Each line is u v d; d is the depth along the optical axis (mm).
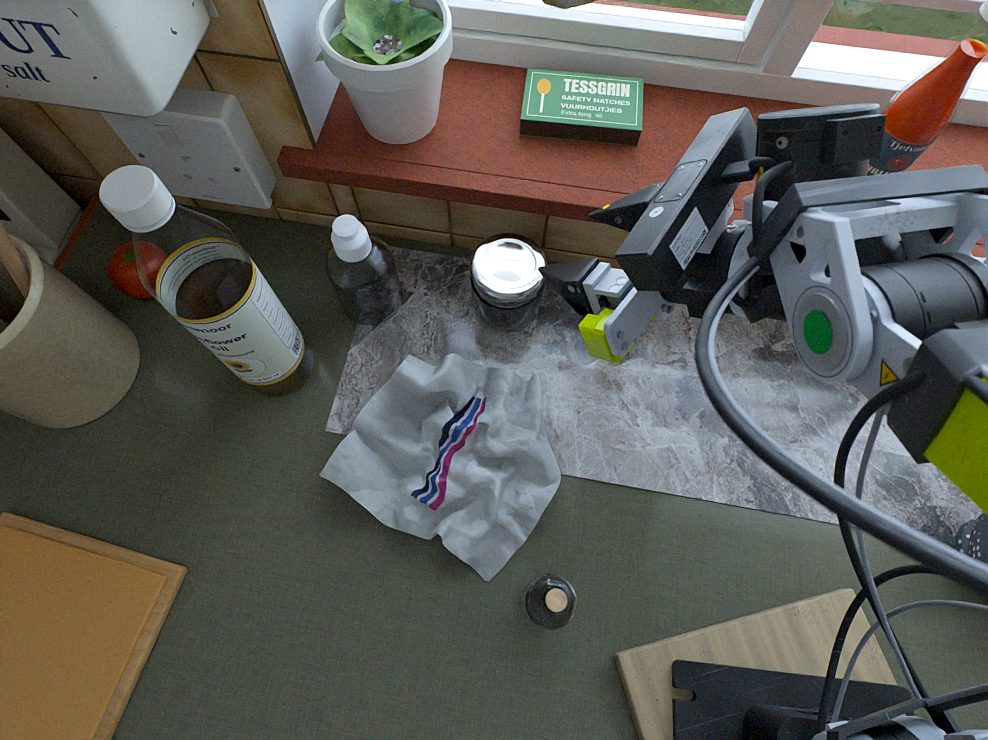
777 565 511
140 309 615
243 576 509
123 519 529
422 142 546
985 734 293
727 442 553
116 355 550
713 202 336
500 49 571
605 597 501
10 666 469
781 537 520
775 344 593
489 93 570
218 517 529
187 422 565
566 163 535
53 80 367
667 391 574
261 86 485
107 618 483
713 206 337
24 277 463
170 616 496
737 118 344
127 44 346
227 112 493
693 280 363
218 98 496
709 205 335
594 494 536
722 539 520
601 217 466
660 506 531
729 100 565
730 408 196
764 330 600
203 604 500
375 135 542
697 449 550
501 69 583
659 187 431
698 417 563
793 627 475
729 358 587
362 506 532
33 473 546
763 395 571
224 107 493
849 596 484
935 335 212
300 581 507
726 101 565
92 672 467
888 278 252
